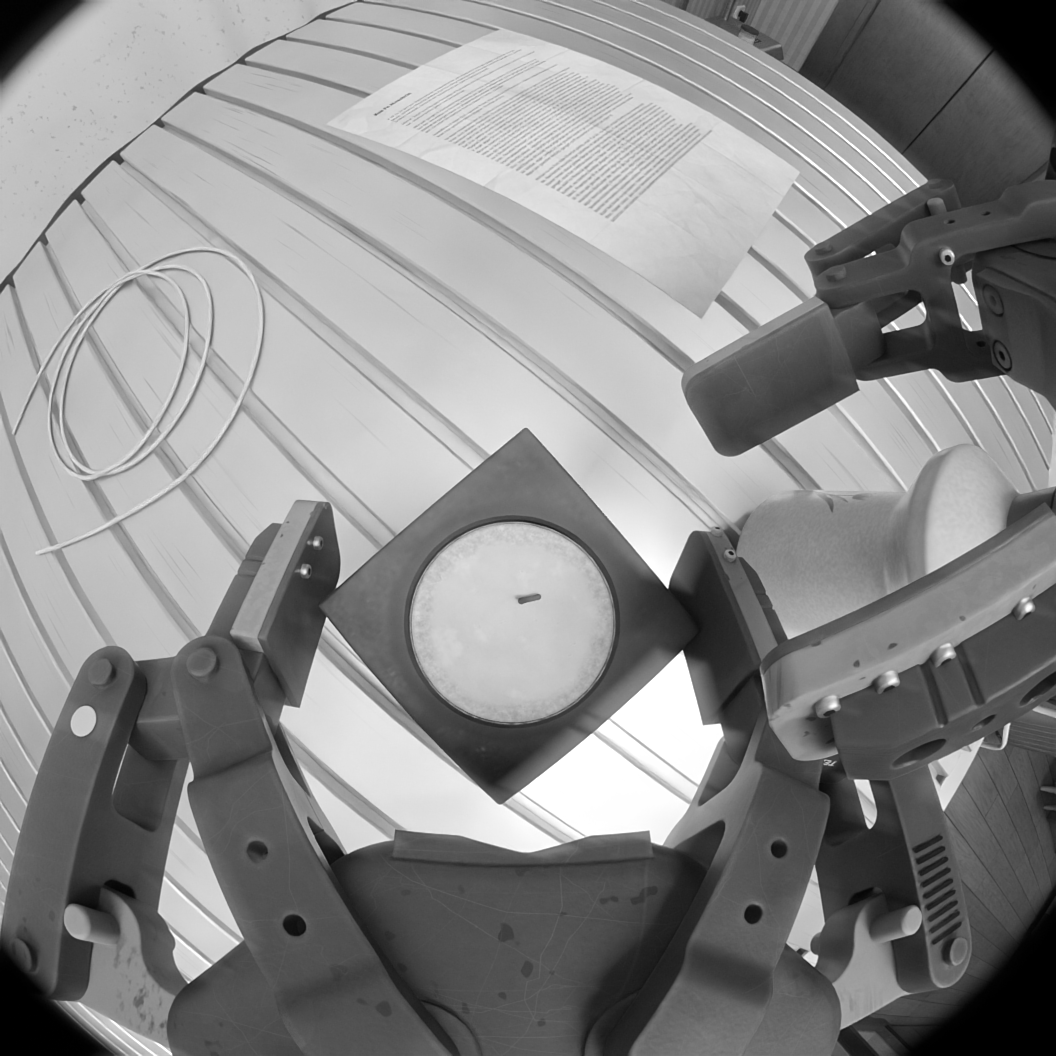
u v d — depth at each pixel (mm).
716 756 74
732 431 94
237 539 213
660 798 193
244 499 204
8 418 214
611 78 255
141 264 220
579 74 254
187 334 211
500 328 221
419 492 207
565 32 266
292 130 238
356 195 229
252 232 224
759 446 217
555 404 215
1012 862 799
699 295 226
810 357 79
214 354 225
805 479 220
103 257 221
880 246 75
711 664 83
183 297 214
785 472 216
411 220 226
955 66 535
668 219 233
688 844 58
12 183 157
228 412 209
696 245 231
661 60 265
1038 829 819
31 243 222
